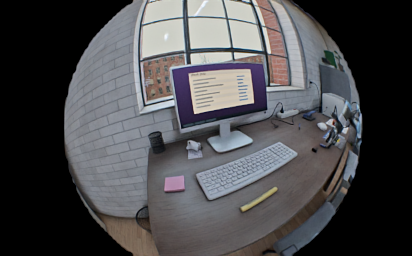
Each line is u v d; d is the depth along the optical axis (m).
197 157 0.649
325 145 0.548
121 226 0.731
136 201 0.886
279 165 0.494
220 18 0.866
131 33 0.523
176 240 0.247
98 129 0.630
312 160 0.477
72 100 0.421
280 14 0.913
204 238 0.260
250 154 0.623
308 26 0.976
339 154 0.425
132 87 0.663
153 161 0.639
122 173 0.781
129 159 0.778
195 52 0.913
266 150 0.590
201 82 0.591
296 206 0.296
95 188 0.689
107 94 0.602
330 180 0.823
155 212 0.345
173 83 0.551
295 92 1.133
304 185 0.366
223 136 0.794
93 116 0.589
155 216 0.328
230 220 0.315
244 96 0.682
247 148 0.676
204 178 0.474
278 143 0.627
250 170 0.487
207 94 0.614
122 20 0.417
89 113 0.566
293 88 1.147
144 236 0.722
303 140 0.653
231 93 0.653
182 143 0.801
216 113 0.652
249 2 0.840
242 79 0.655
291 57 1.174
